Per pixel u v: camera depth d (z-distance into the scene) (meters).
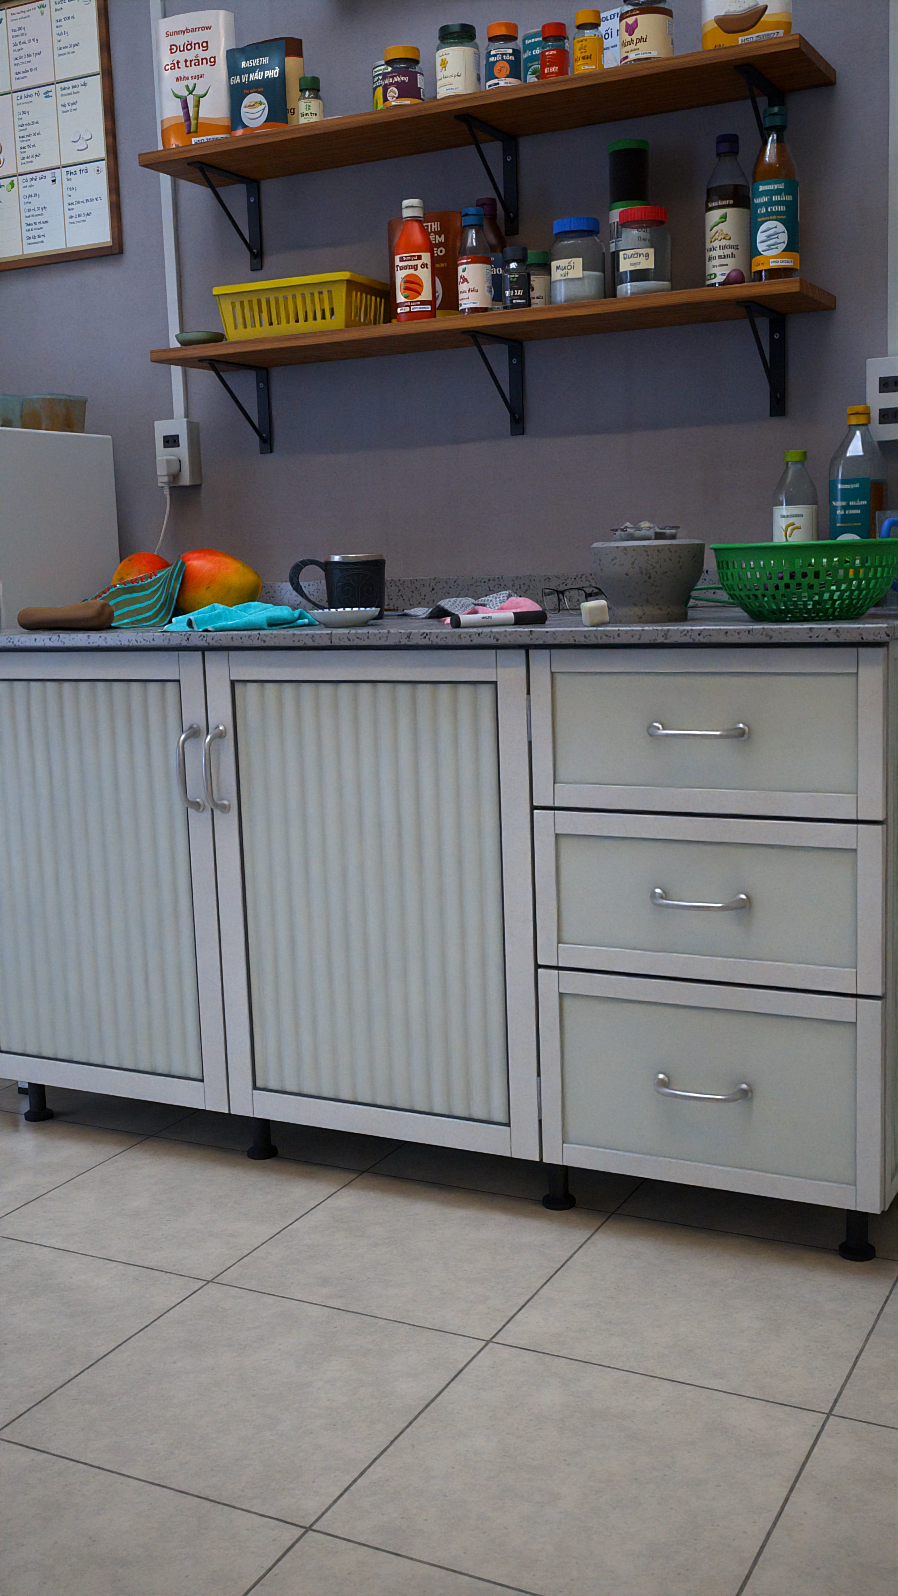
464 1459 1.632
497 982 2.170
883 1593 1.401
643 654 2.000
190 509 2.981
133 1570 1.470
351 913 2.262
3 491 2.730
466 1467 1.618
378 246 2.725
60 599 2.868
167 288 2.916
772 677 1.934
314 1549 1.492
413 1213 2.249
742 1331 1.878
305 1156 2.479
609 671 2.024
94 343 3.025
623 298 2.326
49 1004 2.552
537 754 2.086
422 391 2.727
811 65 2.245
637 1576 1.436
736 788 1.975
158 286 2.941
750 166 2.421
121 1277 2.079
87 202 2.978
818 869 1.943
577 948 2.101
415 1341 1.881
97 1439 1.694
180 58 2.654
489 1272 2.056
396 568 2.800
